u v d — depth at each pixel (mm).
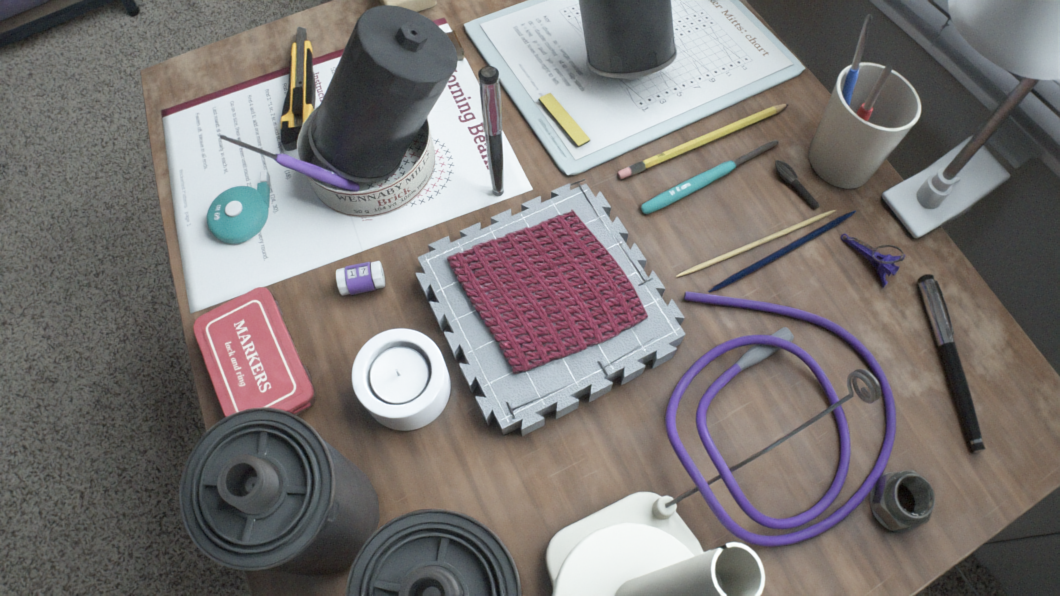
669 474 421
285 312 479
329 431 434
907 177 707
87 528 855
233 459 292
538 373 438
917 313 479
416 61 451
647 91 585
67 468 896
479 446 431
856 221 522
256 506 289
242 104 583
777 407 444
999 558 795
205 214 522
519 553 395
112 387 970
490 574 282
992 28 296
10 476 887
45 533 847
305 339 469
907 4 564
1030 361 457
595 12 527
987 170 512
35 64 1336
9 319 1023
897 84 497
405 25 453
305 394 426
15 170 1183
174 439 926
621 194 535
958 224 665
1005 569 799
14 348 998
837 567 387
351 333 472
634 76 548
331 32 631
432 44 470
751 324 477
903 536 395
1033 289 605
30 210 1135
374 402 412
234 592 821
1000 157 583
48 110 1263
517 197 533
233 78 600
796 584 383
